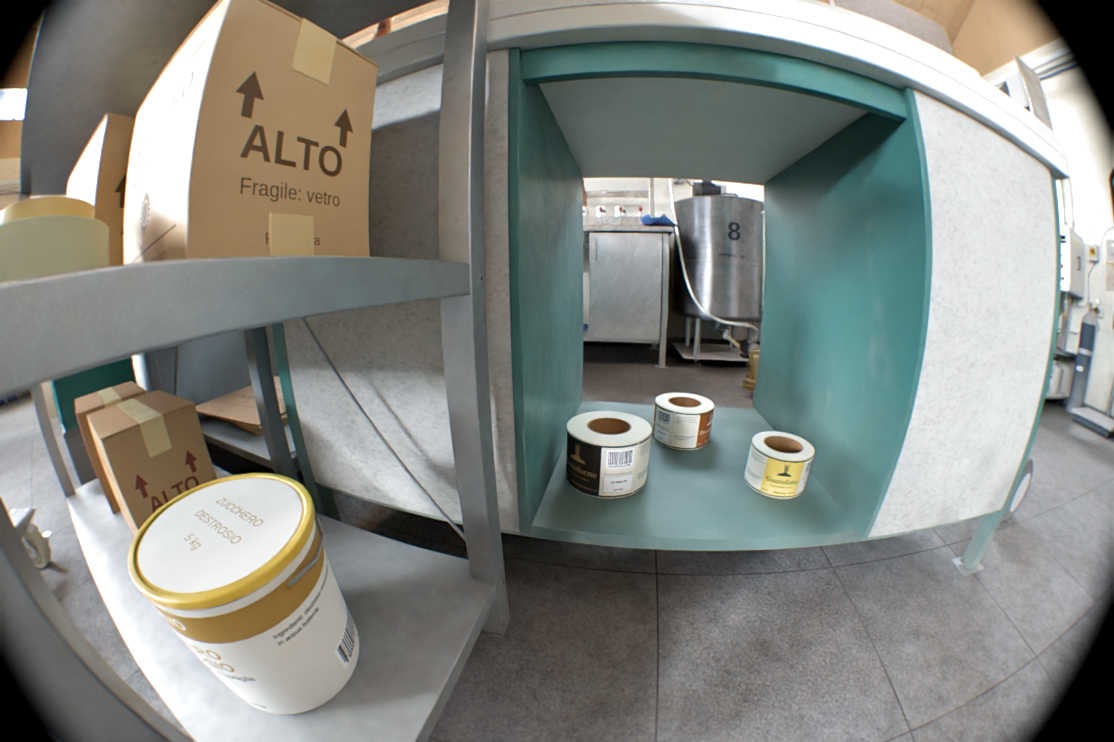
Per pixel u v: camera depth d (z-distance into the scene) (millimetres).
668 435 750
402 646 319
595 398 1654
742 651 392
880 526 361
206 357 1007
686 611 498
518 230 393
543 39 318
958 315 267
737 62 287
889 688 218
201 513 233
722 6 244
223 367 1092
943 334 282
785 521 459
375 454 527
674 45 300
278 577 200
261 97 165
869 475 389
